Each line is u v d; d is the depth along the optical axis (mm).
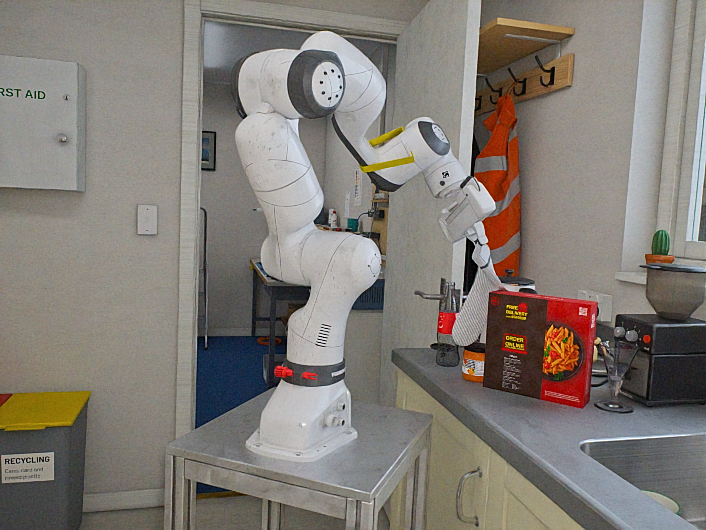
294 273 1078
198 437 1063
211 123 5396
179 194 2338
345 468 964
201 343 5272
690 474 1059
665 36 1557
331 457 1004
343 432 1095
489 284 1319
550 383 1200
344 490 899
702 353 1215
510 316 1242
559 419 1099
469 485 1186
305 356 1068
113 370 2340
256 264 5065
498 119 2042
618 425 1081
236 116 5445
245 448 1025
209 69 4872
